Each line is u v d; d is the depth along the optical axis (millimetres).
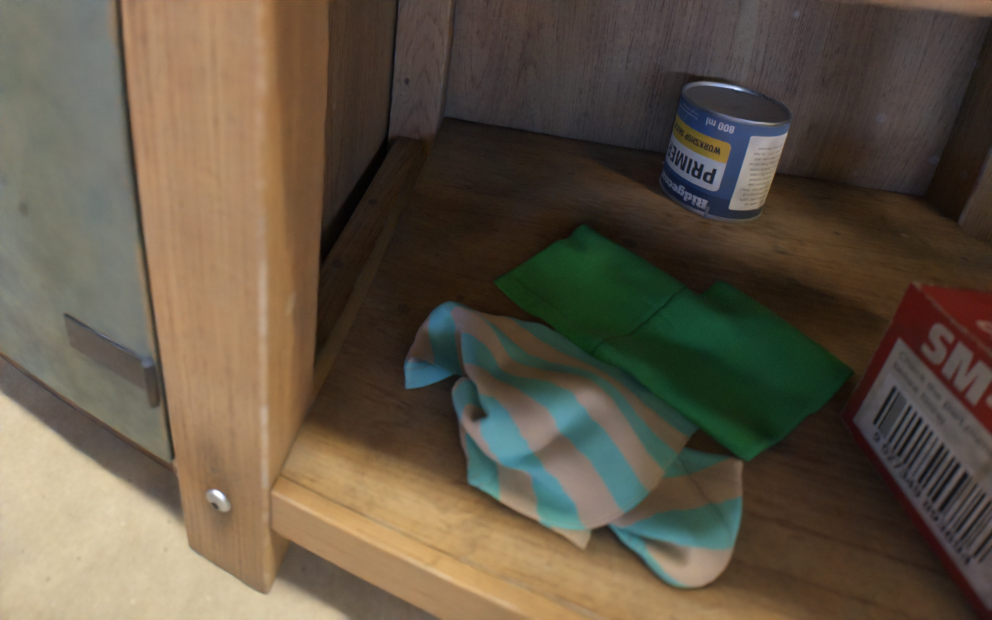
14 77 267
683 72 588
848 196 495
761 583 198
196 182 221
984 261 380
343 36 509
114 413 313
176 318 252
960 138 448
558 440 262
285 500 258
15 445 388
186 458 287
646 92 614
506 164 612
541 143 658
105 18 224
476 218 514
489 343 321
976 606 173
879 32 480
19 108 272
